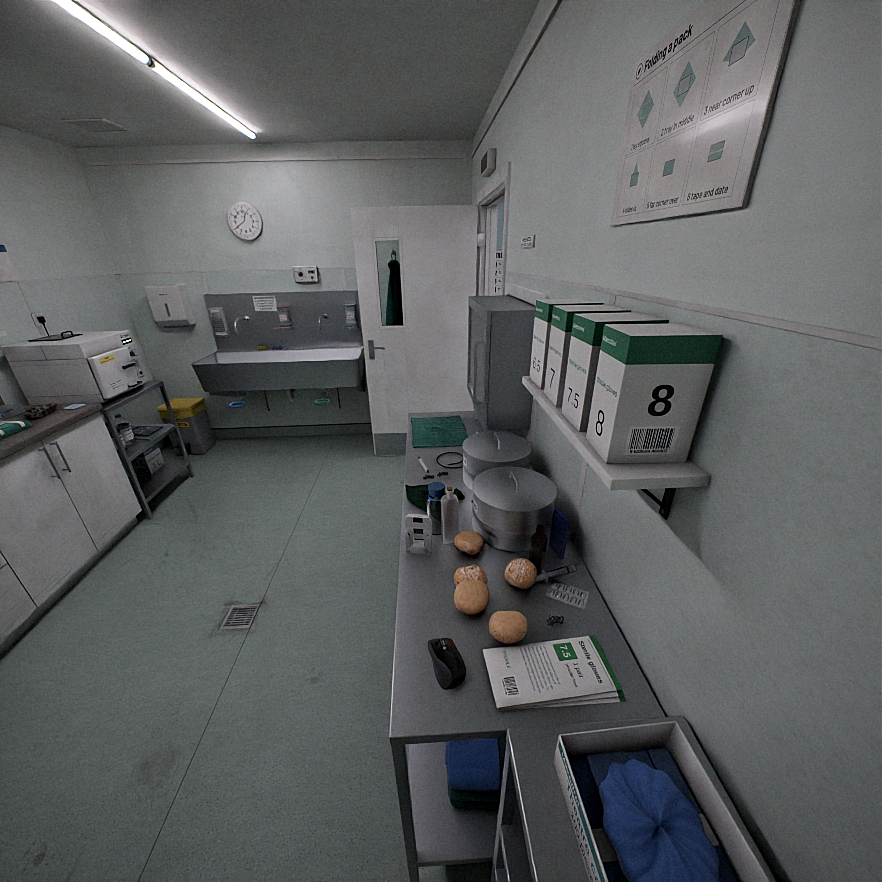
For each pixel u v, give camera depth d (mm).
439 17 1448
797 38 457
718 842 527
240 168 3048
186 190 3093
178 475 3368
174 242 3248
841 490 432
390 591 2163
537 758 652
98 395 2460
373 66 1820
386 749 1464
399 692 816
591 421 735
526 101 1575
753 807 565
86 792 1347
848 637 429
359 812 1295
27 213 2552
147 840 1232
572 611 993
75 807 1308
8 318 2415
